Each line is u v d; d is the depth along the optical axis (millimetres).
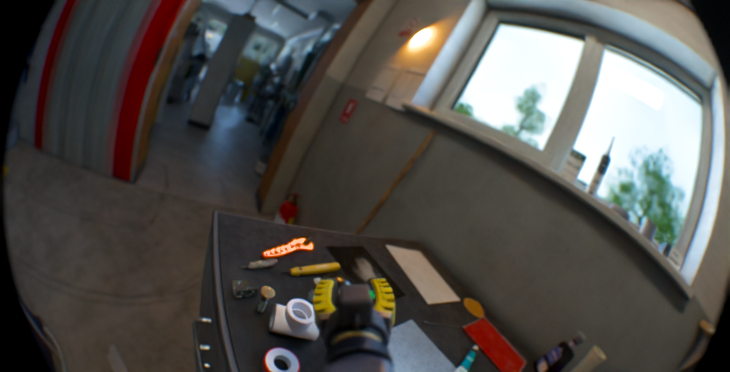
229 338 229
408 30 1404
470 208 861
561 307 512
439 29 1186
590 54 628
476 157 886
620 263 395
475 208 845
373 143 1384
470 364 372
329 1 3657
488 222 793
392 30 1554
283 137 2063
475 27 1156
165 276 905
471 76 1210
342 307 136
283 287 375
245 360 212
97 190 837
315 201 1725
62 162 566
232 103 5642
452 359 391
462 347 441
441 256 903
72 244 438
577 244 532
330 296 205
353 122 1600
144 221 1064
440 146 1030
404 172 1085
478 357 423
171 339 643
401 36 1445
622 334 300
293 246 492
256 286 340
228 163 2567
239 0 5067
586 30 623
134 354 418
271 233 495
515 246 696
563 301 513
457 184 927
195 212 1520
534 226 661
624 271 375
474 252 805
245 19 2434
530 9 872
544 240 623
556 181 608
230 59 2665
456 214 900
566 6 634
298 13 4082
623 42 467
